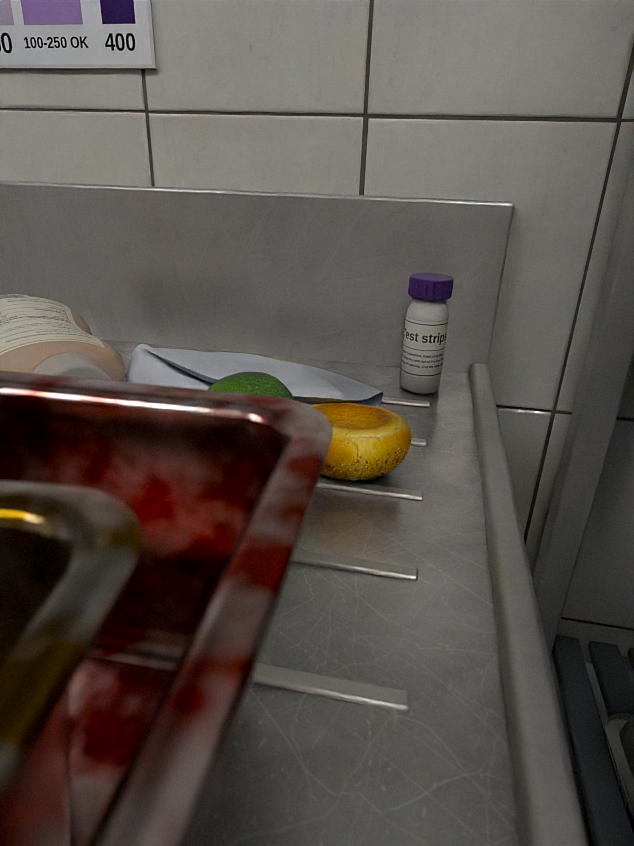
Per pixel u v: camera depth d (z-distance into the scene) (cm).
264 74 47.6
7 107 53.3
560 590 56.3
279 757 18.1
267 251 51.6
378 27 44.6
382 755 18.2
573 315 50.3
